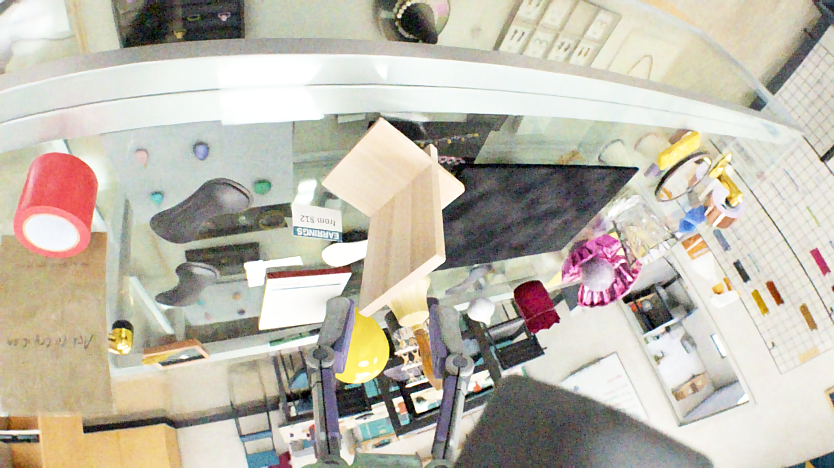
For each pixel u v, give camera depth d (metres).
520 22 0.751
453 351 0.162
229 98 0.237
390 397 2.115
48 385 0.193
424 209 0.274
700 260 0.940
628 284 0.693
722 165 0.622
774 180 2.424
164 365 0.498
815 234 2.160
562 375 5.042
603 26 0.834
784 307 2.325
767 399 2.547
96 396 0.213
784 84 2.193
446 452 0.123
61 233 0.208
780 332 2.463
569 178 0.459
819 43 1.768
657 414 3.658
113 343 0.351
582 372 4.671
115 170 0.450
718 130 0.536
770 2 1.551
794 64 2.072
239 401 4.251
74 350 0.214
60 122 0.187
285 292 0.448
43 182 0.176
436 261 0.234
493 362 2.115
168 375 2.910
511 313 4.893
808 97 2.039
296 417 2.602
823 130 1.986
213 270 0.370
